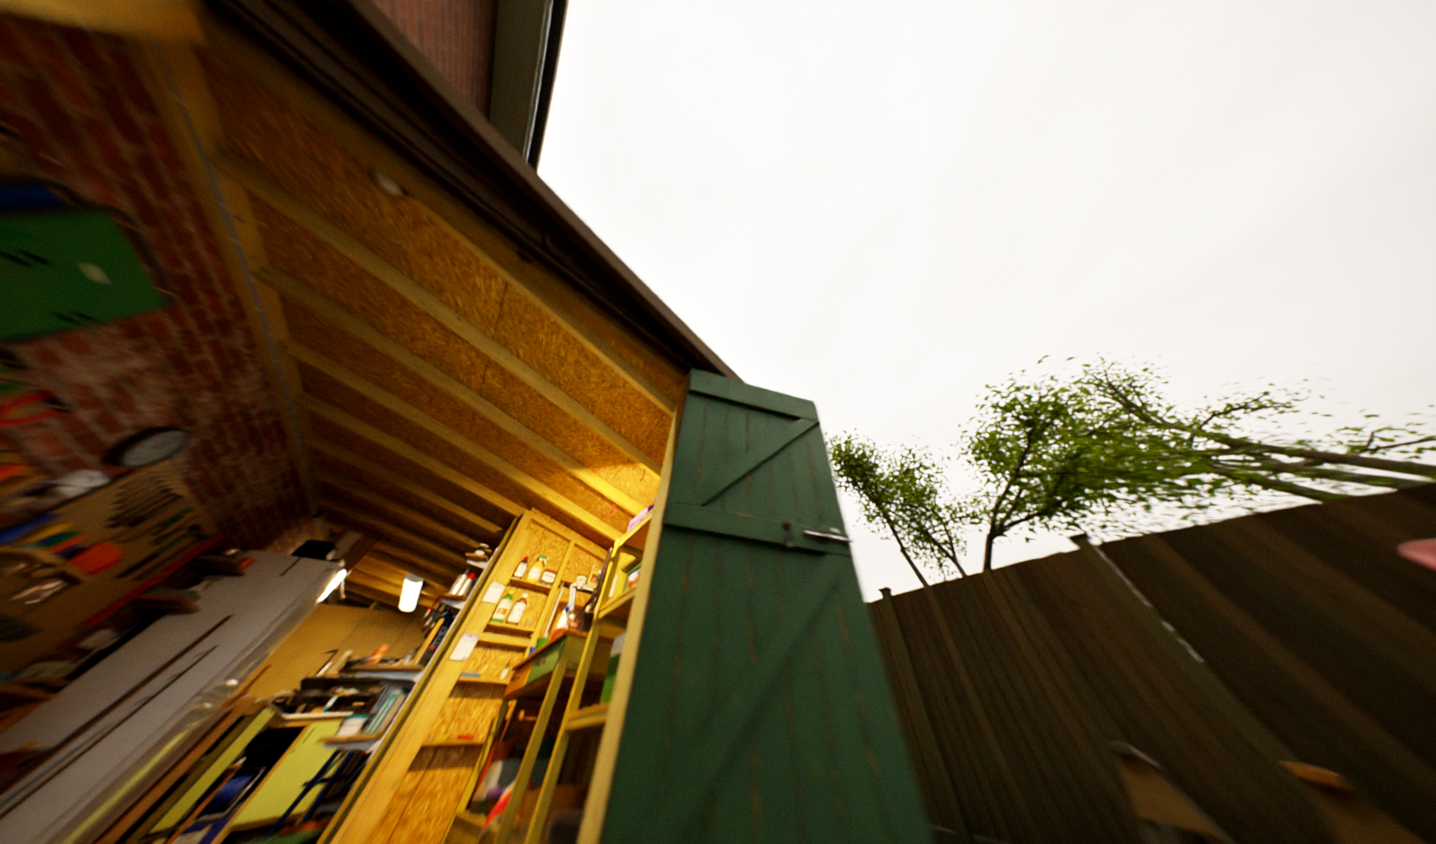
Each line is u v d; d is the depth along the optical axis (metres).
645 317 1.830
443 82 1.436
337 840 1.956
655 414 2.329
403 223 1.835
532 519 3.265
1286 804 2.042
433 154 1.342
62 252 1.468
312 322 2.380
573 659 1.744
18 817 2.546
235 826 4.144
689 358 1.928
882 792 0.868
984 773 2.768
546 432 2.656
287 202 1.836
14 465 1.840
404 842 2.103
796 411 1.808
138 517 2.392
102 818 2.839
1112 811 2.332
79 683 2.765
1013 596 3.033
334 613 5.440
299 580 3.401
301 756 4.468
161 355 2.044
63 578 2.280
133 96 1.578
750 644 0.989
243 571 3.266
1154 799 1.846
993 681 2.917
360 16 1.316
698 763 0.781
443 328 2.206
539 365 2.248
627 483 2.880
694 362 1.945
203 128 1.701
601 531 3.272
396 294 2.115
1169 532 2.587
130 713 2.791
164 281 1.707
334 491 3.842
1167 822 1.809
